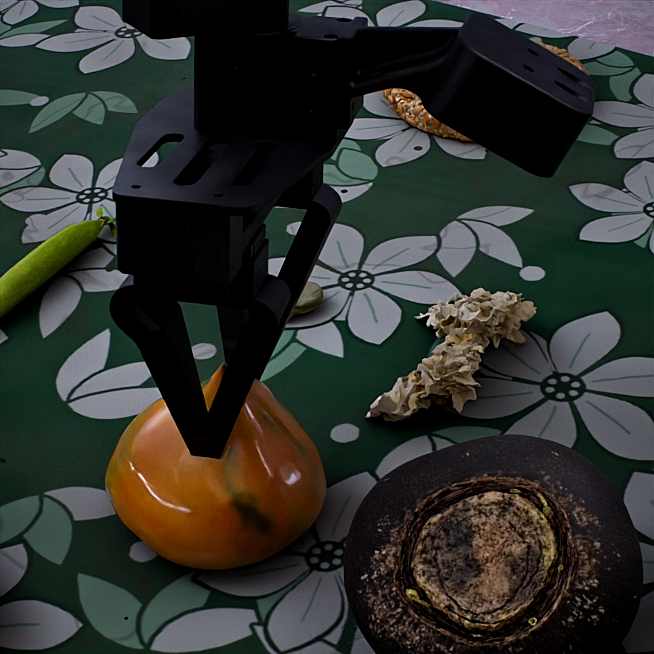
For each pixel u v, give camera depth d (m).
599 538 0.434
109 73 0.853
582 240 0.674
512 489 0.438
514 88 0.420
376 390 0.595
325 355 0.616
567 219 0.690
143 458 0.504
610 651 0.434
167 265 0.437
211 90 0.449
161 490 0.497
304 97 0.444
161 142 0.450
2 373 0.620
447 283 0.653
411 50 0.443
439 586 0.431
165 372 0.463
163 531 0.497
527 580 0.428
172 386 0.468
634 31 0.862
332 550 0.522
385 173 0.735
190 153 0.437
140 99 0.821
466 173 0.731
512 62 0.427
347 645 0.485
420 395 0.572
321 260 0.675
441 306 0.624
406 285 0.654
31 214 0.727
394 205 0.708
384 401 0.574
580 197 0.706
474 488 0.443
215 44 0.442
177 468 0.497
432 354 0.612
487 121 0.426
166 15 0.424
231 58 0.443
